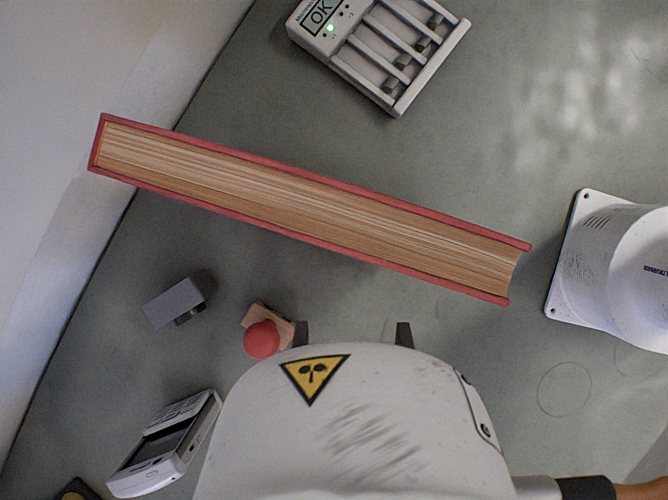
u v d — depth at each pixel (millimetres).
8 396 351
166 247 377
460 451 79
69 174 243
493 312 385
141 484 274
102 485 413
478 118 361
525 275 380
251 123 362
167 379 395
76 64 192
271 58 354
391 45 342
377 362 97
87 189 296
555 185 369
